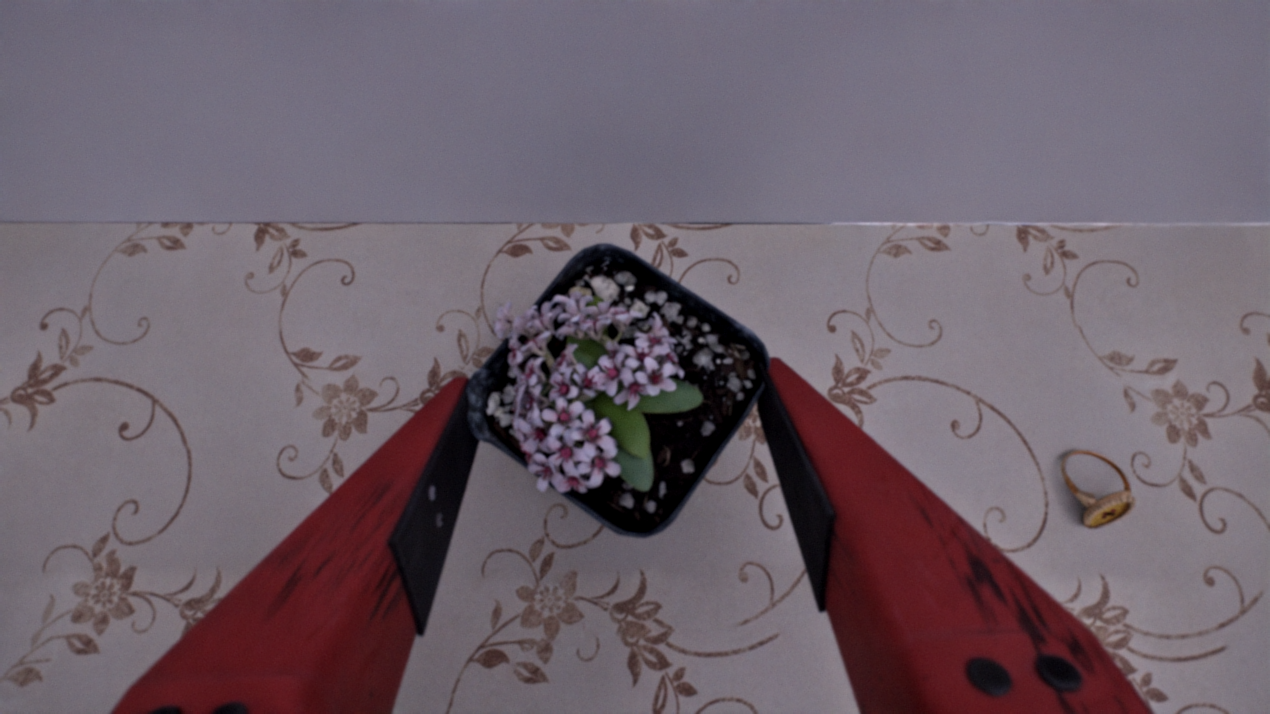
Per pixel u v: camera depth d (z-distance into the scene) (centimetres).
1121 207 21.0
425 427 13.3
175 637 18.8
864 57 14.7
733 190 20.2
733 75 15.3
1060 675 7.2
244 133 17.6
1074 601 18.7
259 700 7.6
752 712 18.0
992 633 7.8
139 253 22.2
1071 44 14.3
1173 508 19.4
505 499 19.8
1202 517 19.4
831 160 18.6
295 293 21.7
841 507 10.2
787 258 21.9
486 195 20.6
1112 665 7.3
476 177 19.6
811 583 11.5
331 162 18.9
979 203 20.8
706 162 18.7
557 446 13.5
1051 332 21.0
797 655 18.4
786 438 12.8
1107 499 18.3
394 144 18.0
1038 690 7.1
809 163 18.7
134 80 15.6
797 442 12.1
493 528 19.5
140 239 22.4
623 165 18.9
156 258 22.2
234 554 19.4
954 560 8.9
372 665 9.4
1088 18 13.6
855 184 19.8
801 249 22.0
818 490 10.7
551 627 18.7
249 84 15.7
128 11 13.6
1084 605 18.7
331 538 10.2
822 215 21.6
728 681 18.3
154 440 20.4
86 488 20.0
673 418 15.4
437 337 21.2
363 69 15.2
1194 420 20.2
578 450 13.4
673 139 17.7
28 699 18.4
